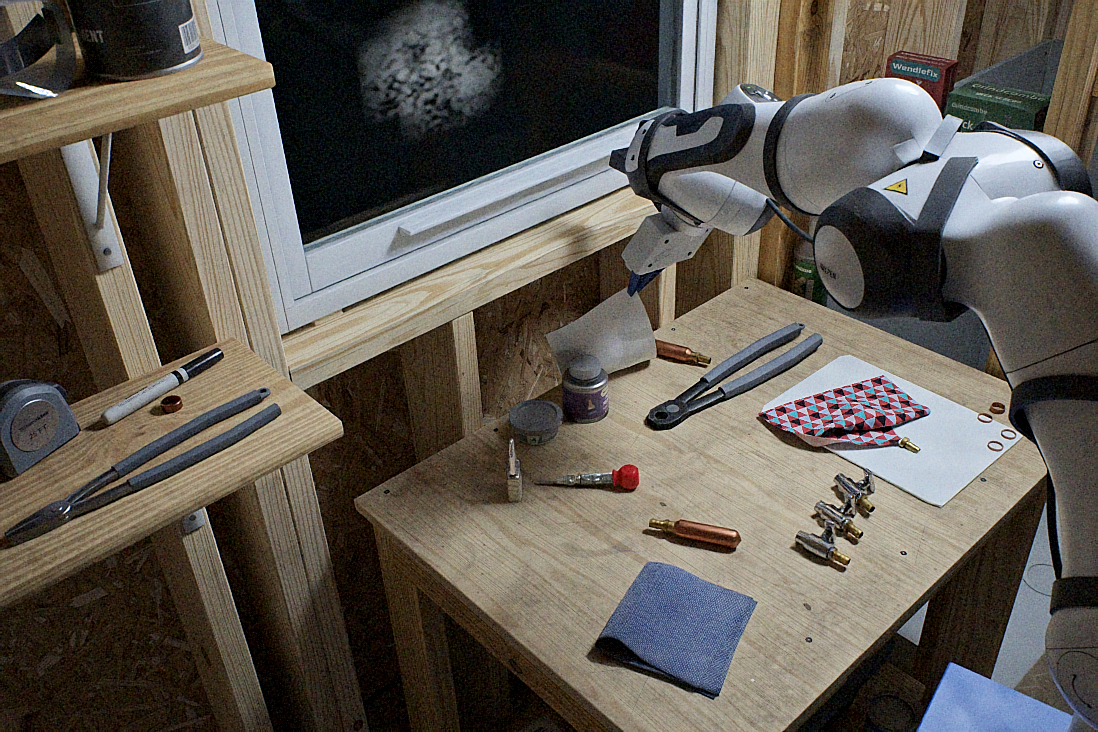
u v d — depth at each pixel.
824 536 1.184
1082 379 0.640
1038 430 0.685
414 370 1.442
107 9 0.710
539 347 1.663
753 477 1.310
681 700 1.026
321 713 1.435
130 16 0.715
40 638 1.237
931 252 0.708
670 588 1.124
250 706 1.331
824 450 1.349
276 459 0.914
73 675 1.291
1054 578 2.226
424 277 1.328
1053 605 0.649
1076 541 0.655
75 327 1.112
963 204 0.731
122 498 0.868
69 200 0.916
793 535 1.217
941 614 1.765
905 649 2.002
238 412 0.967
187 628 1.351
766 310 1.658
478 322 1.542
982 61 2.295
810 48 1.542
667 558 1.194
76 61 0.786
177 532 1.144
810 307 1.660
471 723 1.856
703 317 1.649
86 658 1.295
